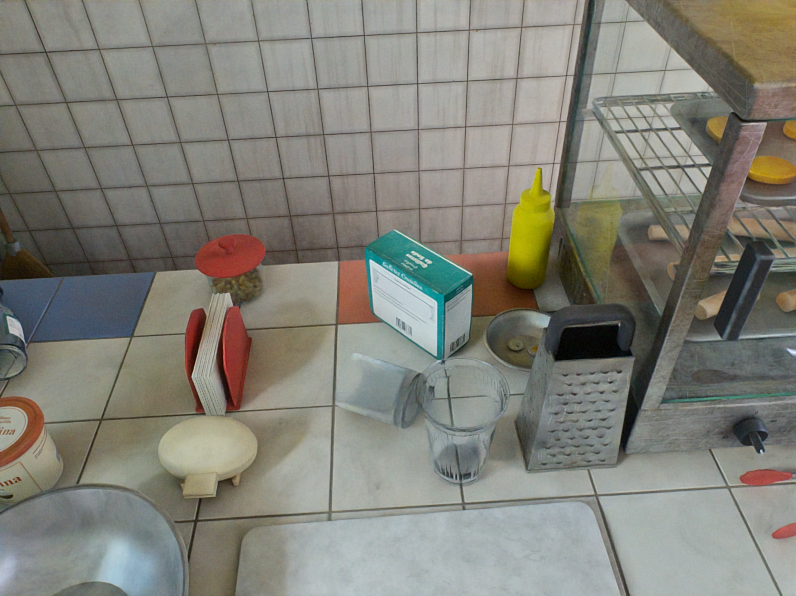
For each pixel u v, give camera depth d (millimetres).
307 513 709
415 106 1953
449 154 2070
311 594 630
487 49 1847
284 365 874
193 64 1833
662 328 608
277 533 679
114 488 652
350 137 2012
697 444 724
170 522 618
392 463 752
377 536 673
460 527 678
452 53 1850
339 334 915
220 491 732
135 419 814
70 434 800
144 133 1968
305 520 702
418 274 817
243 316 951
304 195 2147
